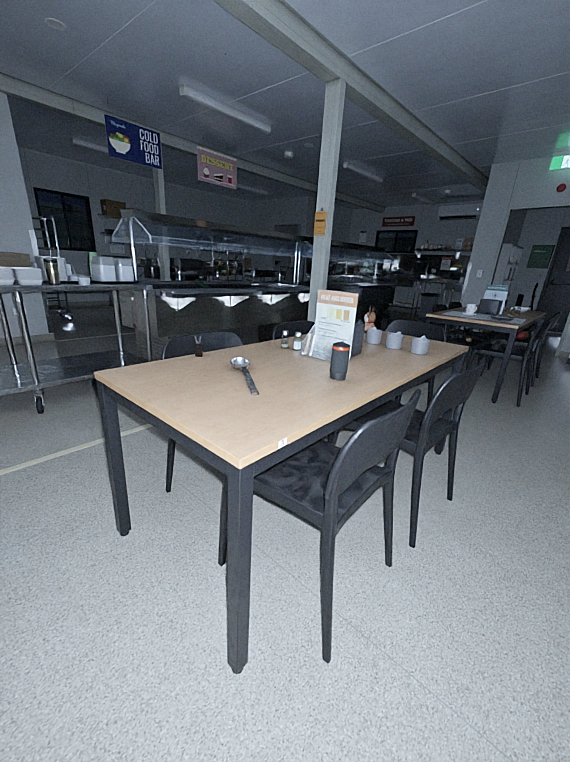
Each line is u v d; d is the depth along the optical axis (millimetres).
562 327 7452
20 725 891
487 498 1860
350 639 1121
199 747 864
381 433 881
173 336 3194
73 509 1604
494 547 1533
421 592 1298
